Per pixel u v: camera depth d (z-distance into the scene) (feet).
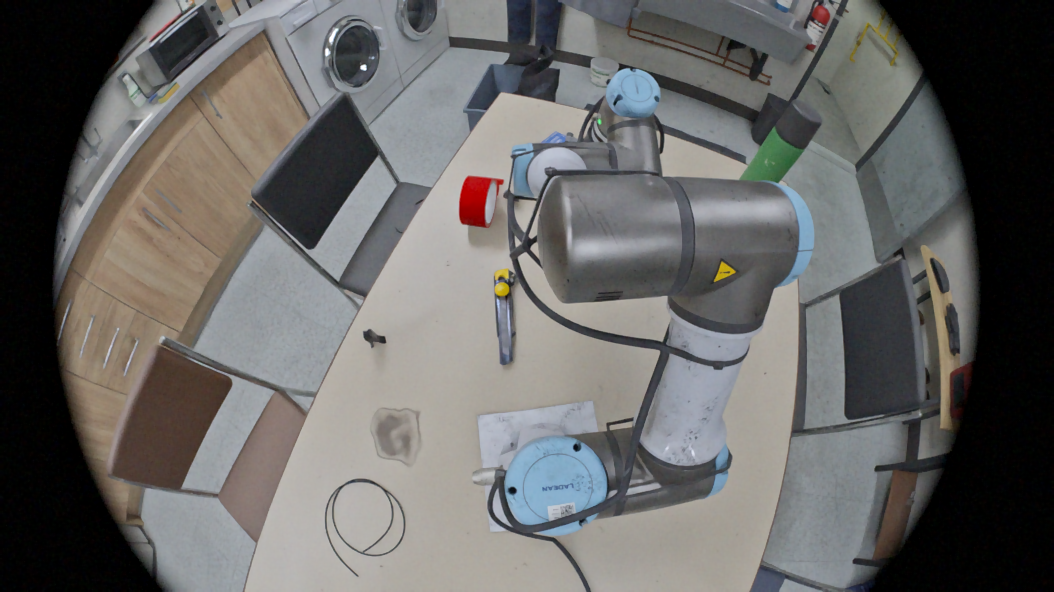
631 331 1.754
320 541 1.289
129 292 2.772
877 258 4.651
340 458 1.484
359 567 1.245
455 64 7.142
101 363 2.348
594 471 0.852
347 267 2.977
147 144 2.474
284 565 1.205
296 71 4.123
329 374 1.672
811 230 0.529
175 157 2.977
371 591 1.192
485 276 1.907
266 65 3.753
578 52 6.711
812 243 0.533
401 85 6.552
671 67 6.145
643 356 1.695
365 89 5.592
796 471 3.331
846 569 2.467
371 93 5.798
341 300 4.538
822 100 7.220
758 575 1.733
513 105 2.580
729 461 0.852
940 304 2.736
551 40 6.433
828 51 6.825
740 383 1.605
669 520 1.334
